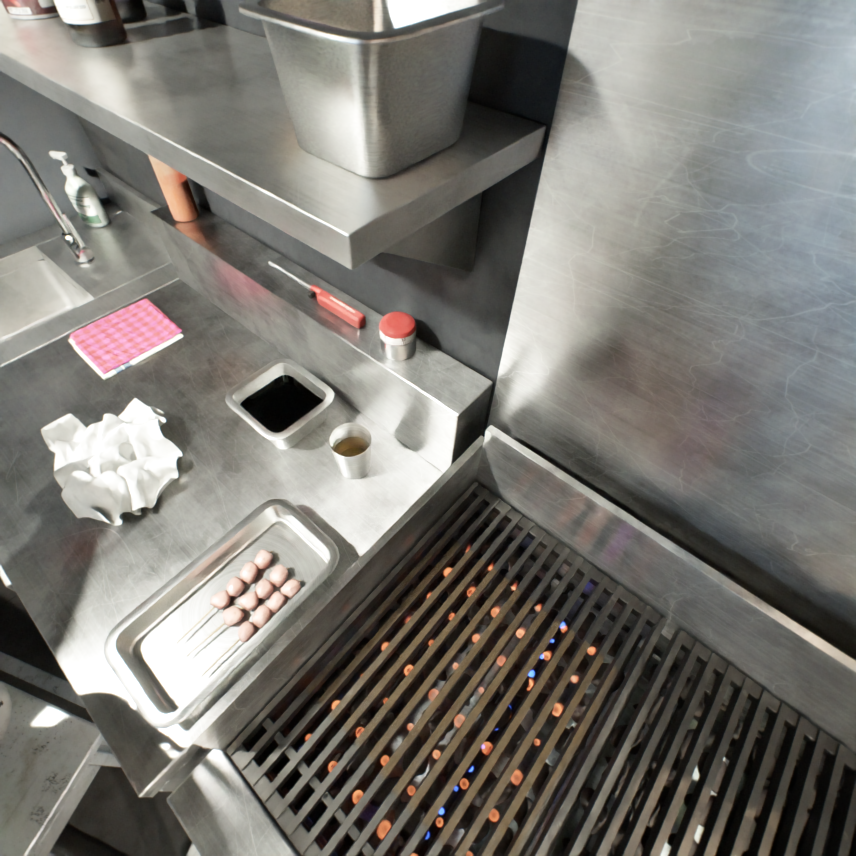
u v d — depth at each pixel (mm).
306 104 382
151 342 1067
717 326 474
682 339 507
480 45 472
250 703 600
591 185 476
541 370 676
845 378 426
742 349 471
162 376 1015
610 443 669
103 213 1368
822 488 500
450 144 432
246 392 923
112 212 1440
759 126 364
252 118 476
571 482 694
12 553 767
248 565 733
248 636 672
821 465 487
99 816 1259
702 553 675
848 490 483
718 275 446
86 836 1234
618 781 650
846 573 540
